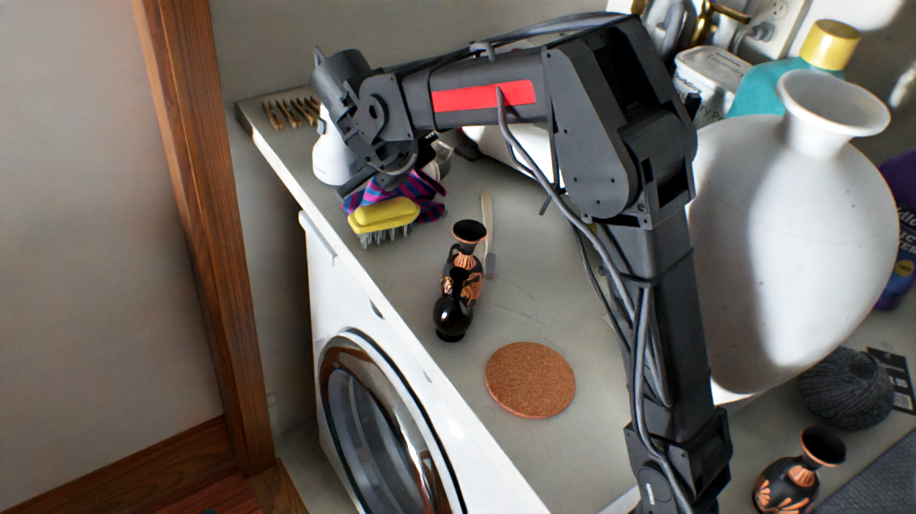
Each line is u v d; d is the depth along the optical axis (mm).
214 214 1110
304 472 1698
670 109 493
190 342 1376
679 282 502
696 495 548
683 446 533
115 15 914
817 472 715
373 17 1143
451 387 746
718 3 1195
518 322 820
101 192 1062
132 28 936
